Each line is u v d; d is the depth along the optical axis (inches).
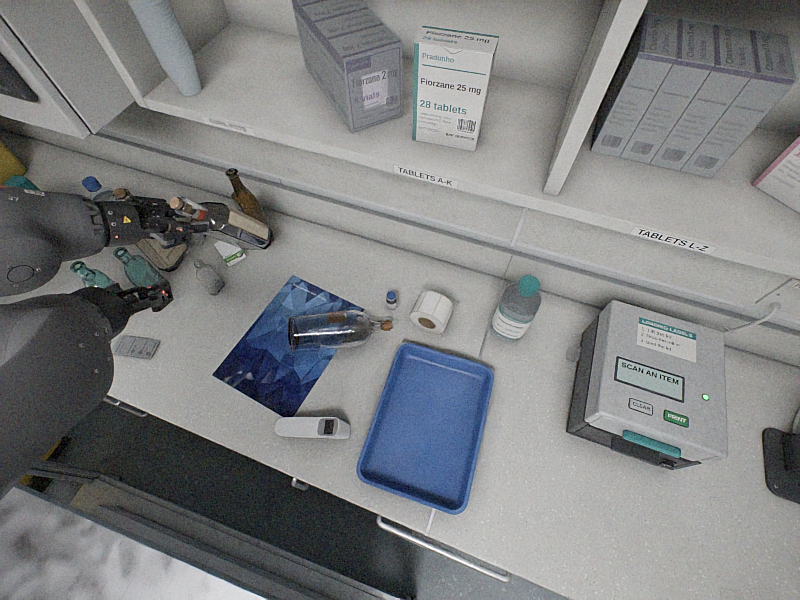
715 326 33.08
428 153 19.69
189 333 35.70
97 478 57.65
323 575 50.76
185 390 33.01
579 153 19.57
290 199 40.34
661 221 17.29
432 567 55.97
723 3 17.09
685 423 25.08
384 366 33.90
